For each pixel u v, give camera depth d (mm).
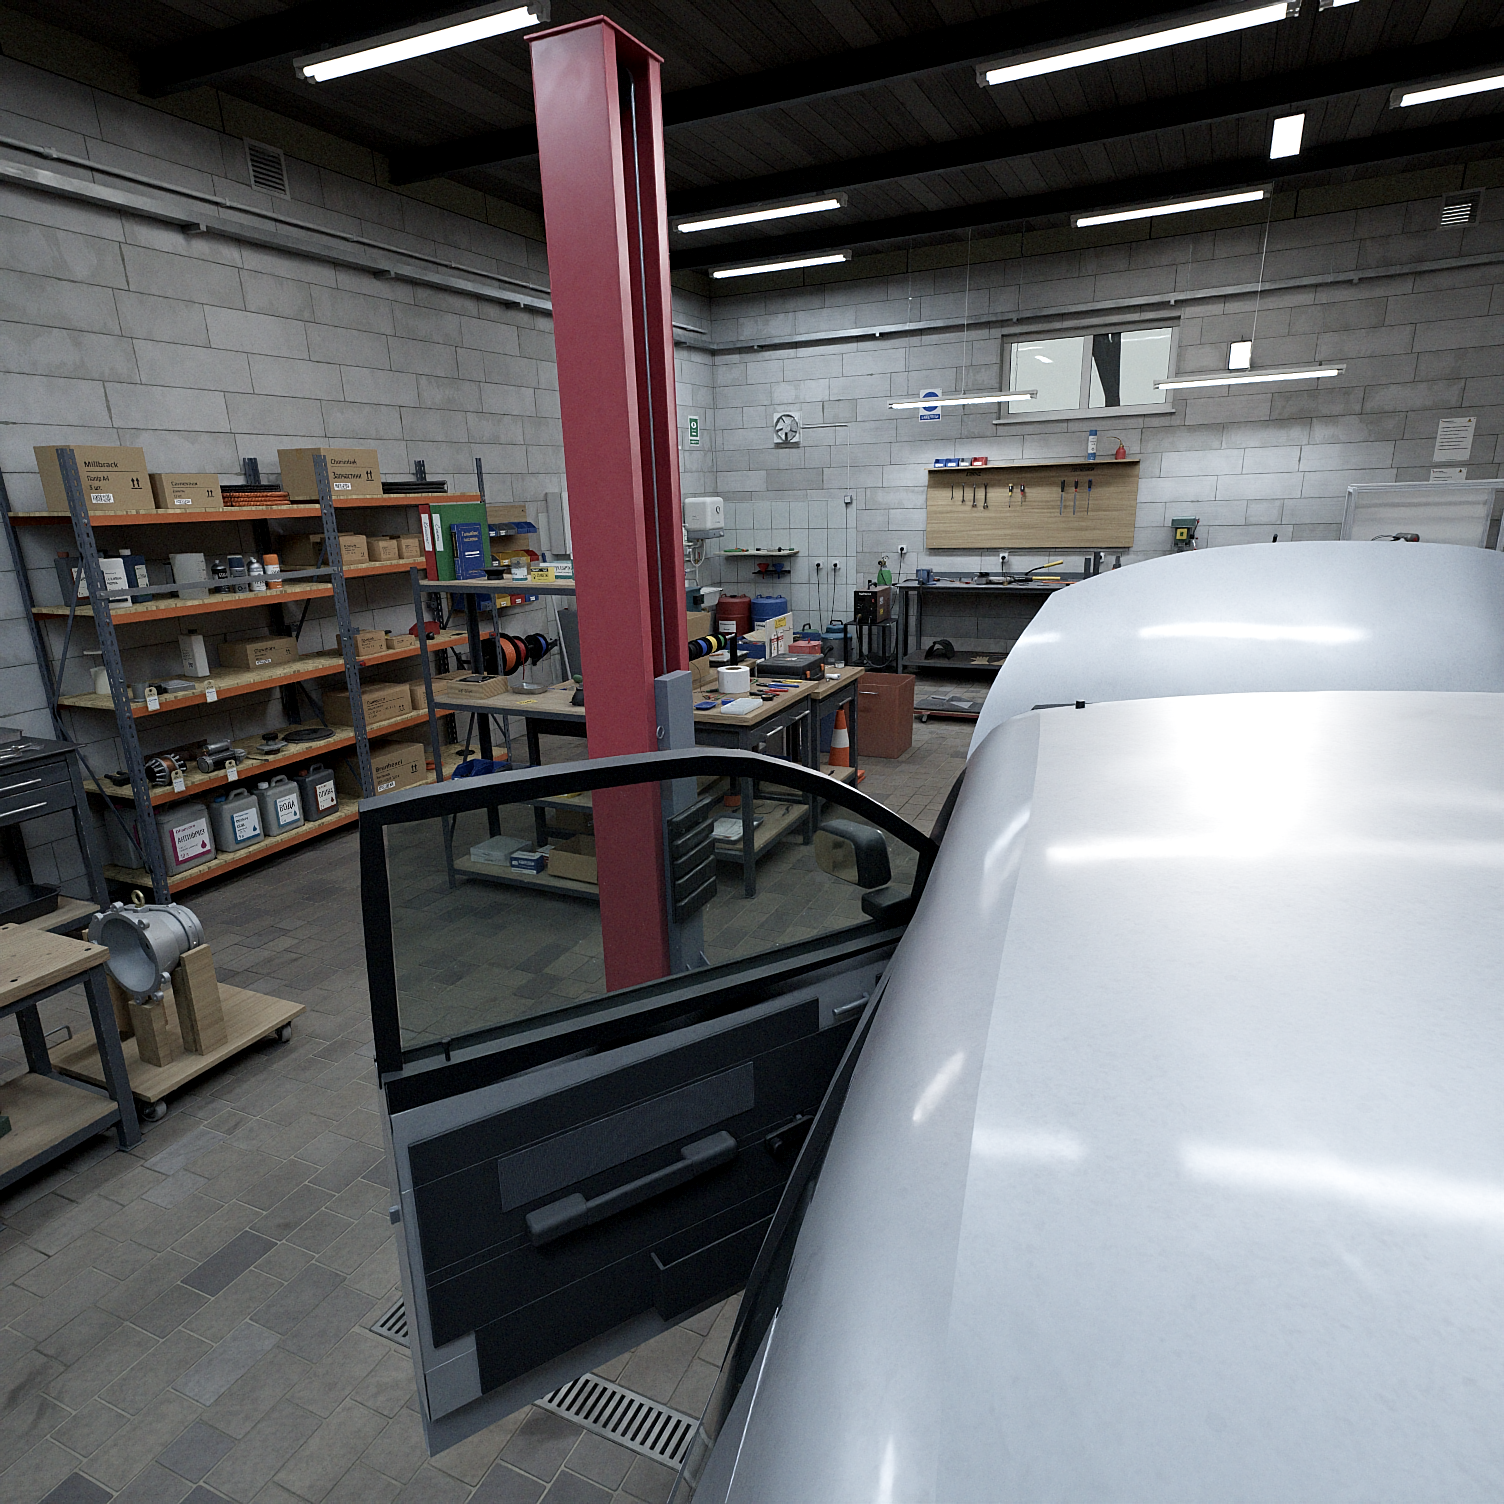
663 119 5064
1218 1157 438
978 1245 420
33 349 4233
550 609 7581
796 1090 1826
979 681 8790
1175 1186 428
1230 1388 349
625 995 1685
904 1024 601
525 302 6837
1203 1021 526
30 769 3826
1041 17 4254
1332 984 541
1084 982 579
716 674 5048
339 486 5157
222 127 4906
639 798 2835
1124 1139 457
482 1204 1524
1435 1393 338
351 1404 2032
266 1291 2323
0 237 4102
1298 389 7599
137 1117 2988
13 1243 2516
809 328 9085
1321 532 7770
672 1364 2087
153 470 4720
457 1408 1639
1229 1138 447
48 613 4336
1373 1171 420
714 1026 1705
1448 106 5759
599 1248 1663
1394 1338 356
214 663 5082
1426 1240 388
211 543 5012
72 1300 2331
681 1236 1754
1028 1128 474
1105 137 5499
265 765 4806
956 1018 574
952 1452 349
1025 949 625
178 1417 2027
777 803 4954
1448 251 7037
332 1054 3270
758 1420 421
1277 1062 488
